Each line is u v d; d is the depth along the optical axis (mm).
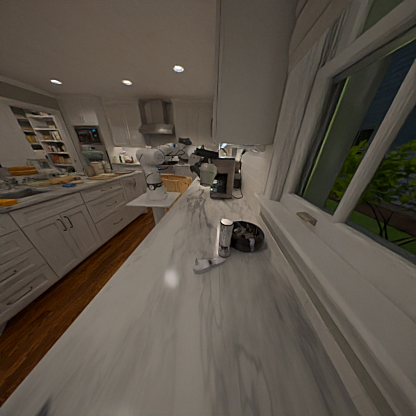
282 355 283
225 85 591
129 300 378
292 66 404
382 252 233
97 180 1719
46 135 3700
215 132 680
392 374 149
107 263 1580
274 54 536
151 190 1008
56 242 1245
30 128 3898
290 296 399
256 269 486
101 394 233
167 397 232
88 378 249
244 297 393
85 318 336
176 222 784
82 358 272
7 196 1220
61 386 240
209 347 292
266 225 694
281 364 271
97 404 224
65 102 3055
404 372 144
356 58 302
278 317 347
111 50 1608
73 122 3228
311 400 232
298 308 368
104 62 1840
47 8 1135
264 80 574
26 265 1054
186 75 2113
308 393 239
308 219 388
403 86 214
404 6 218
